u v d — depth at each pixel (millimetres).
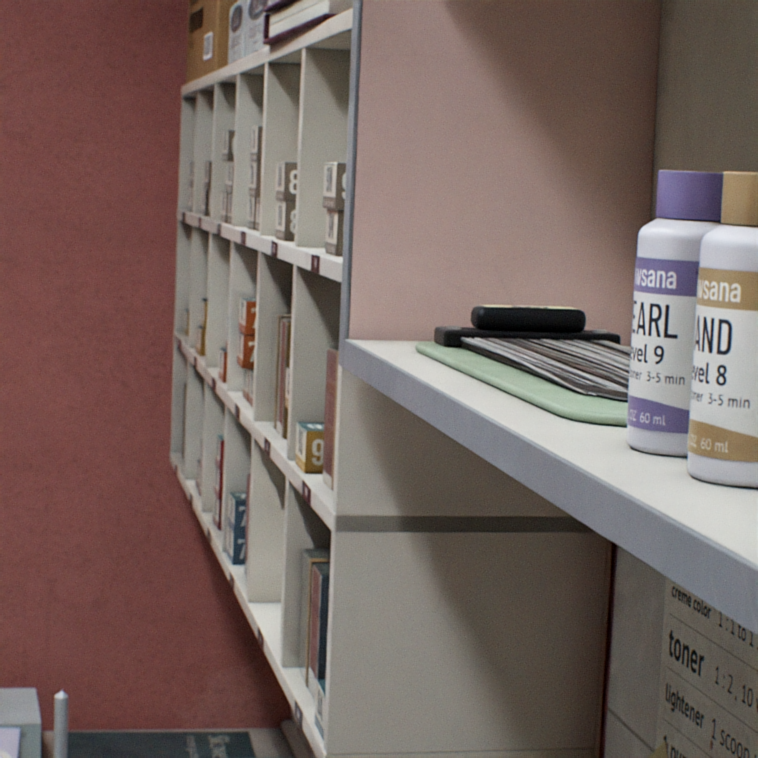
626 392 741
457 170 1003
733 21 911
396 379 862
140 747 2101
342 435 1053
